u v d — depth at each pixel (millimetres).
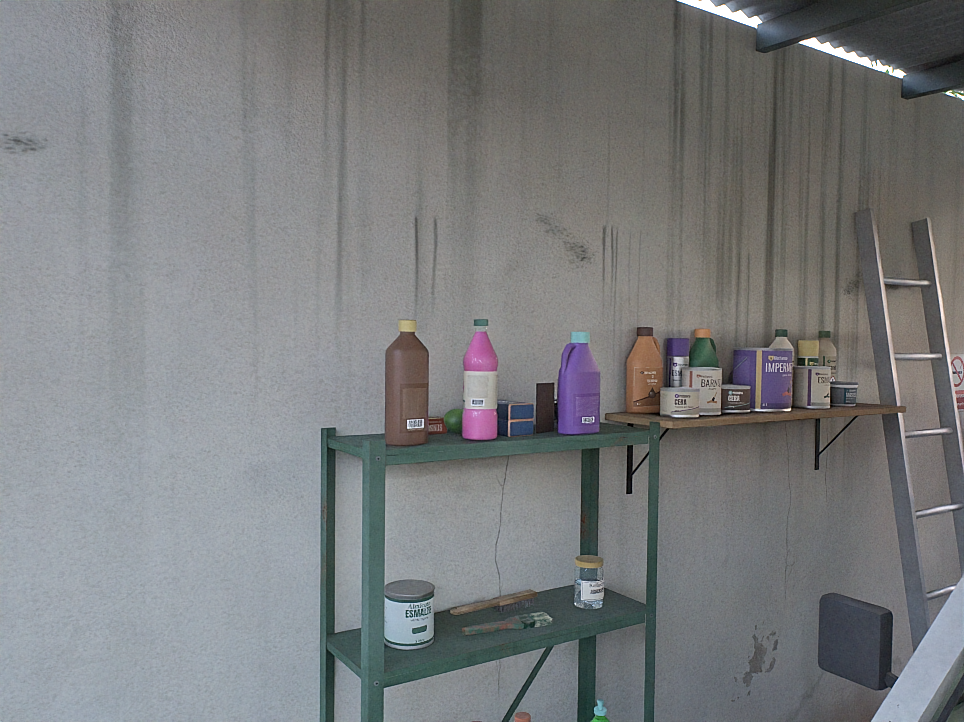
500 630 1825
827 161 2747
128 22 1527
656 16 2282
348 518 1815
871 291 2793
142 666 1584
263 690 1721
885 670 1418
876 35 2608
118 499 1548
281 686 1743
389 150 1838
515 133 2029
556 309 2122
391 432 1620
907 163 3020
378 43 1813
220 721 1672
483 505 2017
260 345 1690
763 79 2547
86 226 1500
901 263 3022
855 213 2841
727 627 2549
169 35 1568
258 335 1687
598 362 2210
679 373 2289
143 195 1553
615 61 2203
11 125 1428
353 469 1817
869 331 2923
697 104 2387
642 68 2260
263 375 1696
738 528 2561
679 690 2437
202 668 1648
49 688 1495
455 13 1920
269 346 1700
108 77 1512
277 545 1726
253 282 1677
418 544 1918
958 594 1339
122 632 1561
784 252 2637
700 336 2356
